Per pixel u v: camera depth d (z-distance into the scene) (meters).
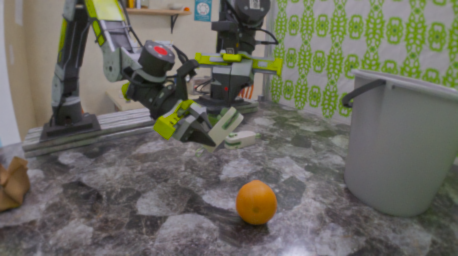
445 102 0.255
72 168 0.486
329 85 0.921
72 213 0.346
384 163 0.350
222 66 0.449
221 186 0.461
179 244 0.313
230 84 0.437
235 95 0.450
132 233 0.324
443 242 0.280
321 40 0.900
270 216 0.337
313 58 0.954
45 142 0.534
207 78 1.725
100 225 0.331
